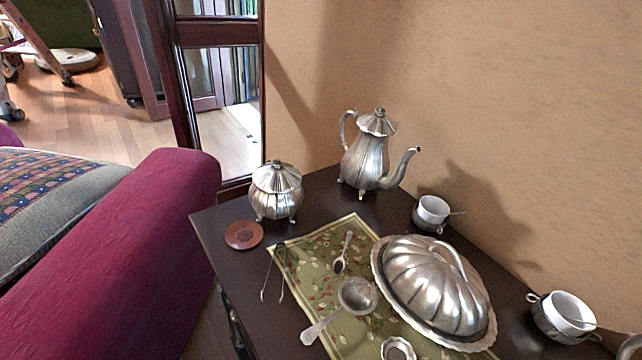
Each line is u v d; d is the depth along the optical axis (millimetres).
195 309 971
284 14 873
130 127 1980
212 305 1109
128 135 1904
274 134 1202
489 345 400
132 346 625
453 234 581
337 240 529
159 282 636
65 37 2713
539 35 395
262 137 1294
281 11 881
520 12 405
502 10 421
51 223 629
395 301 433
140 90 1937
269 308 416
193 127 1160
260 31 1007
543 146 432
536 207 467
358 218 581
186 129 1133
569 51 376
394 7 563
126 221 643
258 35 1028
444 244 410
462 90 505
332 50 748
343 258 500
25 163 714
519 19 408
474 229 572
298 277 460
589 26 354
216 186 905
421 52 546
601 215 402
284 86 1009
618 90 350
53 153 806
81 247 579
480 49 461
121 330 526
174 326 824
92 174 758
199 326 1045
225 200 1484
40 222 611
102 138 1842
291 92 983
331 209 592
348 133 801
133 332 566
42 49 2069
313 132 948
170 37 909
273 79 1059
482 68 468
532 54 408
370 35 632
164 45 921
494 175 506
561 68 387
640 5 317
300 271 469
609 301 425
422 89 569
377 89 664
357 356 381
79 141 1788
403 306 433
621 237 391
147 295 596
